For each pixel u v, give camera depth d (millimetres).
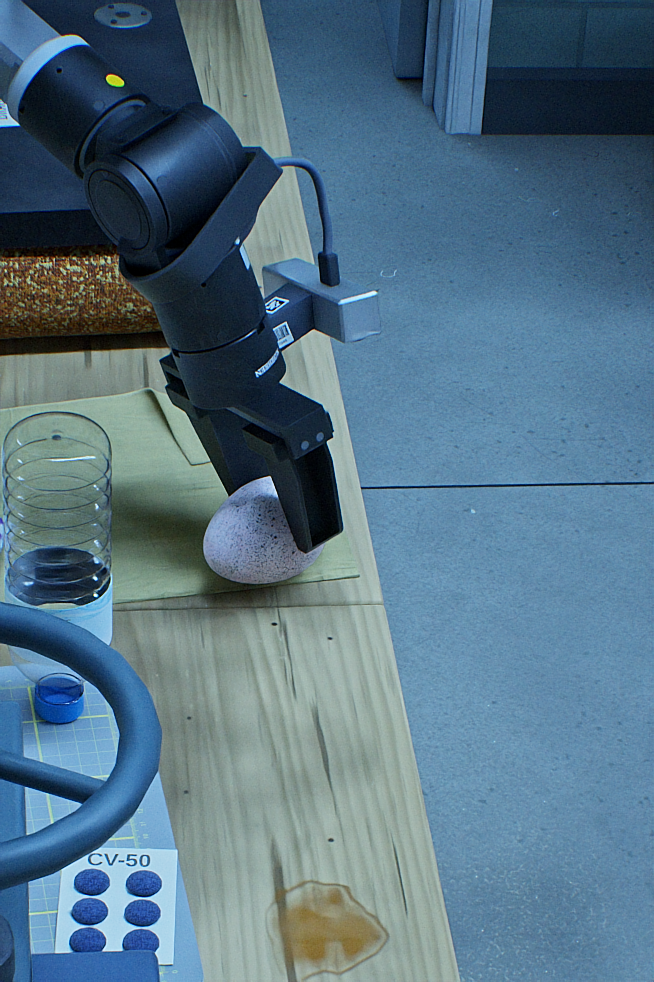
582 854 2720
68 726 1488
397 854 1420
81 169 1487
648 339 3489
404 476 3227
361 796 1455
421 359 3431
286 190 1970
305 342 1808
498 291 3569
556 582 3073
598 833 2745
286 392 1512
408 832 1433
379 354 3437
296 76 4041
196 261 1467
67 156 1477
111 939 1358
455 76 3854
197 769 1467
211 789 1455
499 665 2952
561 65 3870
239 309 1493
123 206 1455
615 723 2882
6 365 1774
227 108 2069
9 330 1769
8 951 1011
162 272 1467
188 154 1452
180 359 1516
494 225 3706
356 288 1521
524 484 3222
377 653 1551
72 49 1478
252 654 1546
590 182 3814
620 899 2671
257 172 1472
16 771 942
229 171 1466
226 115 2060
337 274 1526
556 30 3835
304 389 1763
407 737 1494
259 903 1388
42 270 1746
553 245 3669
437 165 3836
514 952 2609
